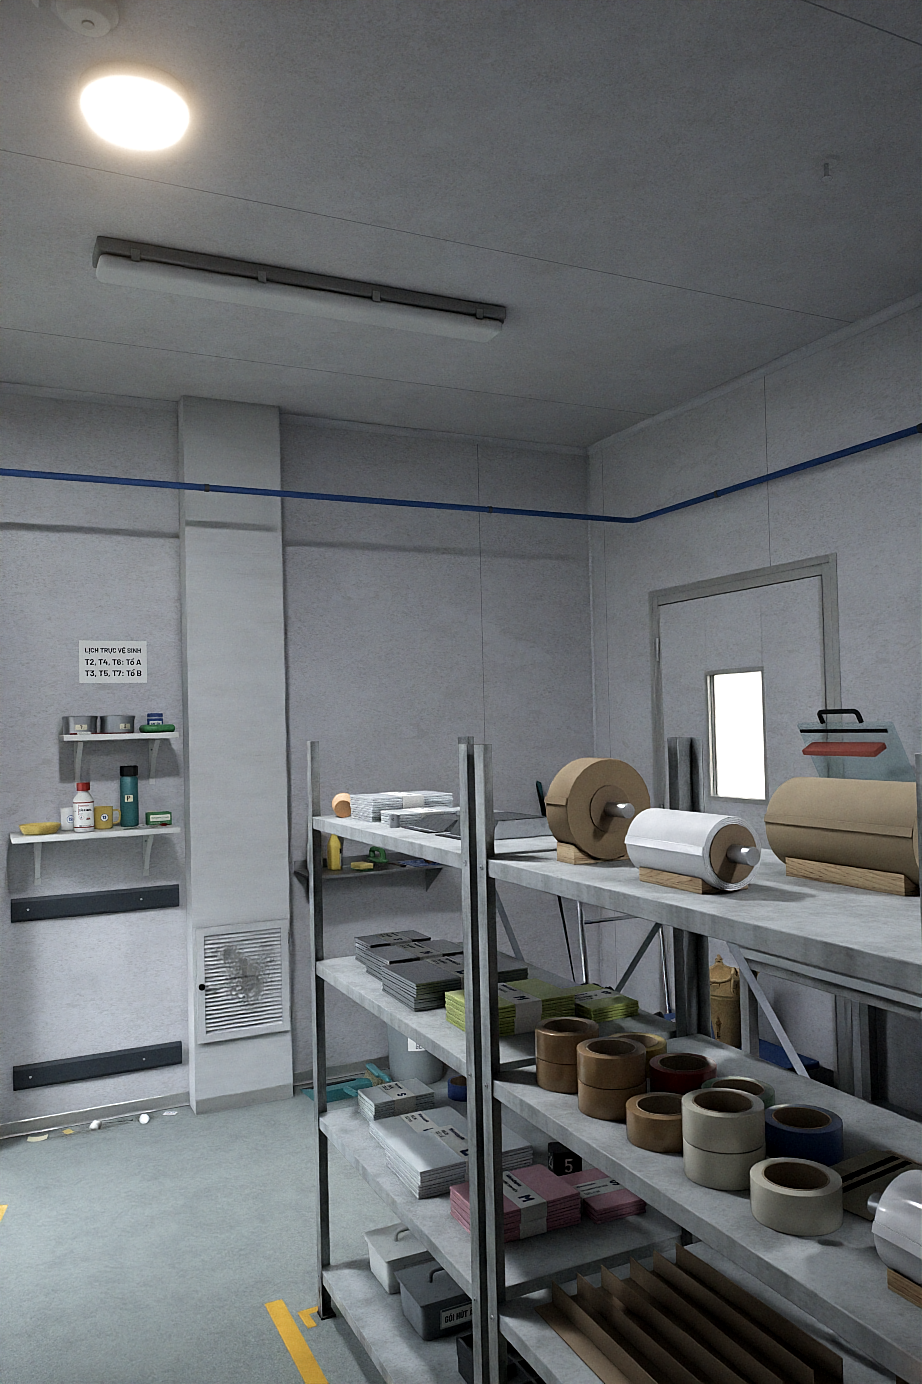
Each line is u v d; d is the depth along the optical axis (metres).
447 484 4.821
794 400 3.874
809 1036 3.838
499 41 2.052
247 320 3.426
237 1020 4.175
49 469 4.057
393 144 2.408
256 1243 3.063
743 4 1.963
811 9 1.982
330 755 4.526
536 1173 2.176
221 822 4.184
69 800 4.050
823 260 3.079
